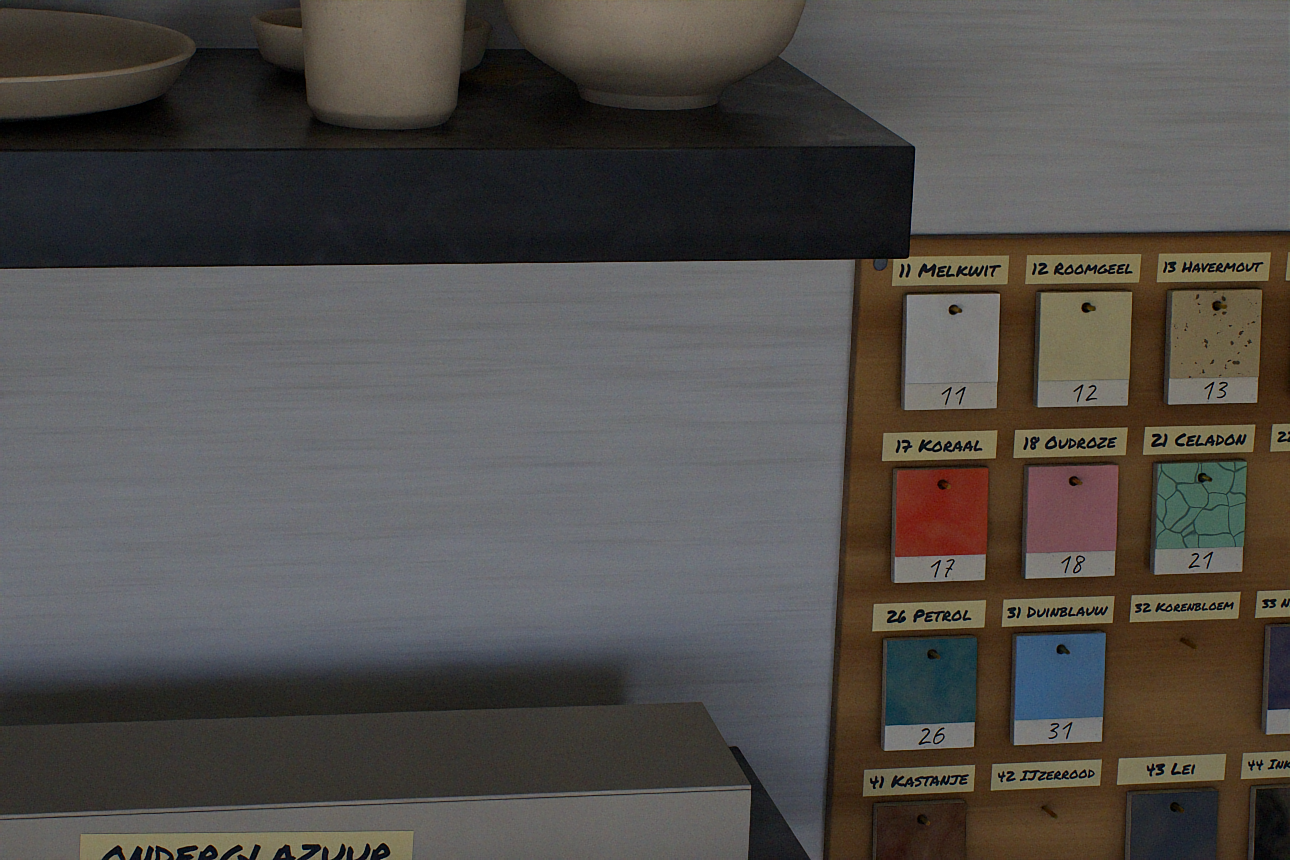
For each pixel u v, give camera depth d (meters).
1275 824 1.801
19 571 1.640
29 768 1.508
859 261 1.677
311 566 1.671
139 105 1.430
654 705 1.617
